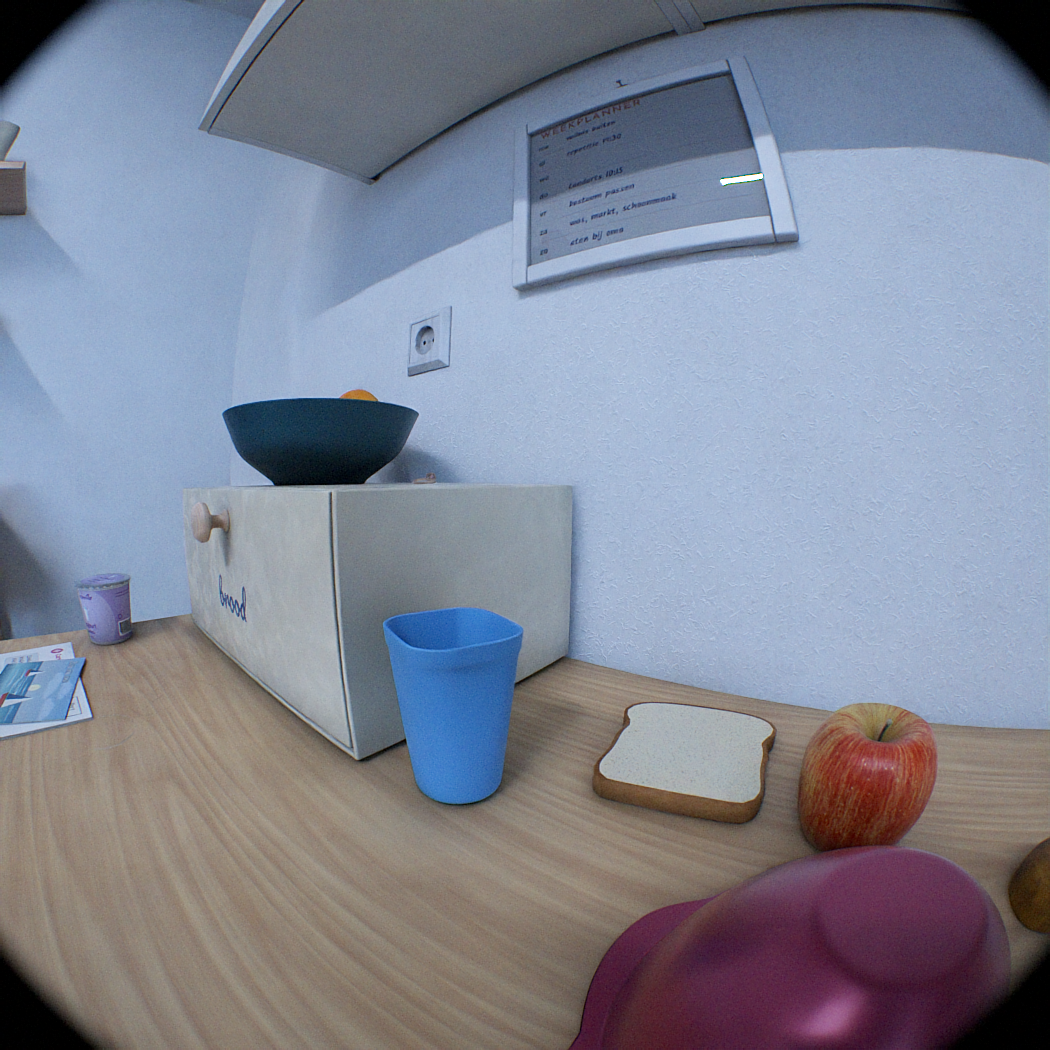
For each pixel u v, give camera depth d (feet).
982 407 0.736
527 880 0.554
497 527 1.156
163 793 0.599
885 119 0.702
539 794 0.779
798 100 0.857
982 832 0.394
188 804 0.594
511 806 0.741
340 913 0.449
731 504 1.201
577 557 1.521
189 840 0.507
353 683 0.827
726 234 1.067
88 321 2.393
